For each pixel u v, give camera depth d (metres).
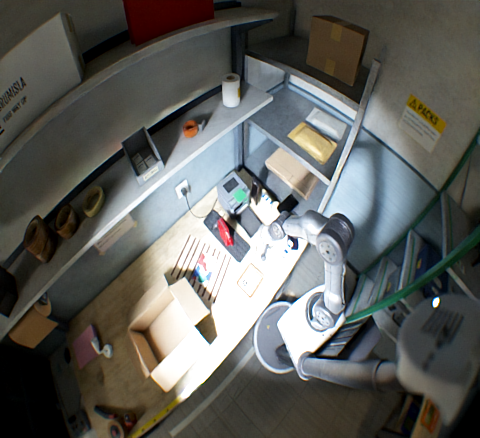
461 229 0.487
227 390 1.151
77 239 0.430
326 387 1.076
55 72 0.228
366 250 1.450
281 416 0.983
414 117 0.738
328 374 0.307
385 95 0.857
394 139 0.909
